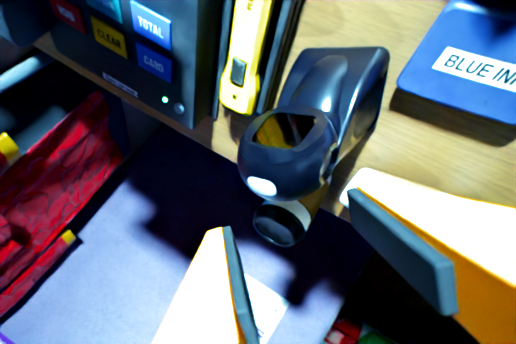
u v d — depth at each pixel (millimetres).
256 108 457
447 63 316
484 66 306
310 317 1398
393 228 63
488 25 290
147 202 1627
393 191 72
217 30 414
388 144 409
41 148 1109
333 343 2571
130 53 461
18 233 1225
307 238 1547
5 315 1401
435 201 64
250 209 1611
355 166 452
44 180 1195
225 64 423
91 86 1282
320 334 1370
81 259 1502
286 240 457
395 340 2285
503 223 53
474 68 310
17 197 1125
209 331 52
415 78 335
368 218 72
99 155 1368
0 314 1294
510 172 370
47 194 1239
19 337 1365
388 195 71
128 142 1644
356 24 346
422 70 328
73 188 1337
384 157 423
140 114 1633
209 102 491
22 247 1205
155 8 392
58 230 1357
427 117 369
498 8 285
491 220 54
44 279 1463
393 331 2333
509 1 291
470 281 50
